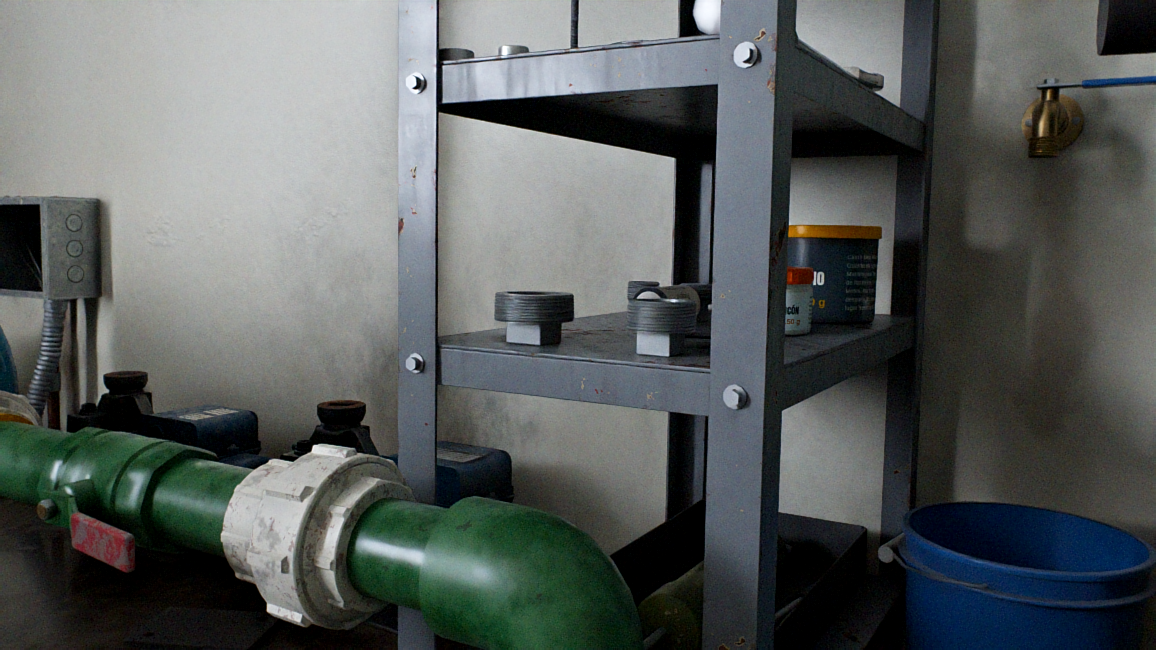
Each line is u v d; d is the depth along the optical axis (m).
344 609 0.575
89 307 1.763
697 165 1.111
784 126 0.553
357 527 0.571
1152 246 0.903
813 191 1.063
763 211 0.543
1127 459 0.925
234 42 1.520
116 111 1.684
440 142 1.324
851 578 0.957
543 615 0.491
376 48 1.371
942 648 0.803
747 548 0.562
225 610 1.162
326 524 0.570
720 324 0.561
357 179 1.406
